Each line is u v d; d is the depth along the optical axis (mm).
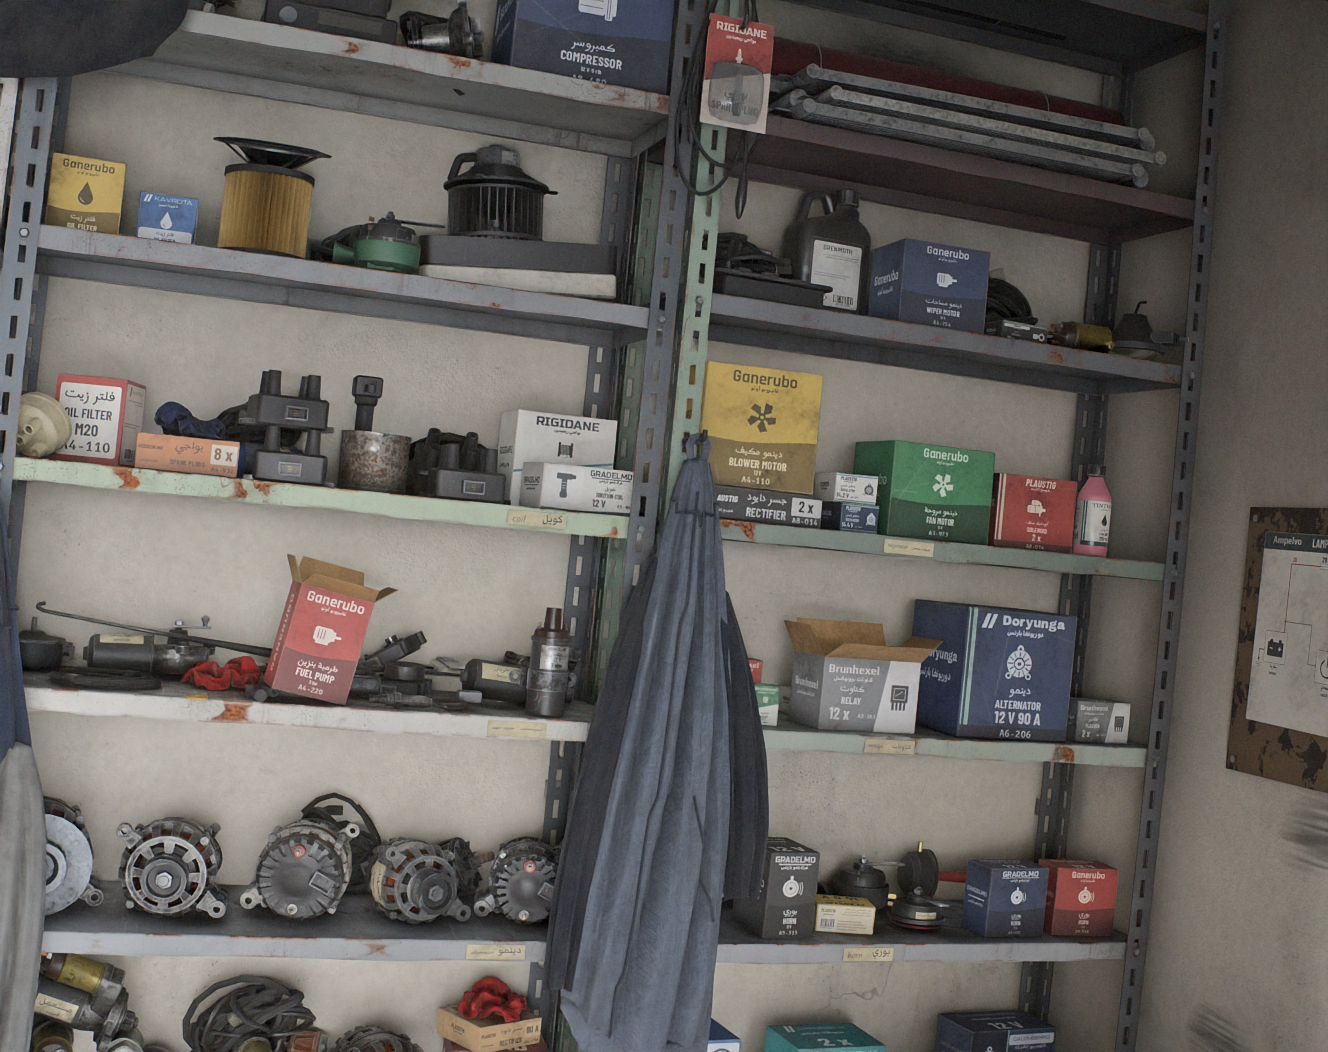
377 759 2491
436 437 2322
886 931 2517
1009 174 2480
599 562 2603
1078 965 2800
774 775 2710
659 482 2297
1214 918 2466
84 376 2188
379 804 2493
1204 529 2593
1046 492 2549
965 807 2831
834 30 2724
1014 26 2755
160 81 2350
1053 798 2870
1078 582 2879
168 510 2384
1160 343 2601
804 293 2408
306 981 2460
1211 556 2569
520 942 2244
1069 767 2852
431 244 2309
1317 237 2392
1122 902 2699
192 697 2082
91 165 2180
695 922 2248
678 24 2295
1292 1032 2270
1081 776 2856
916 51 2774
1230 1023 2401
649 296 2624
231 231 2141
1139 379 2760
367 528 2481
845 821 2754
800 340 2692
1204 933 2485
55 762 2336
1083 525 2589
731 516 2359
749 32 2254
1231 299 2579
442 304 2452
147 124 2363
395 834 2502
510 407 2551
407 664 2329
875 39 2750
